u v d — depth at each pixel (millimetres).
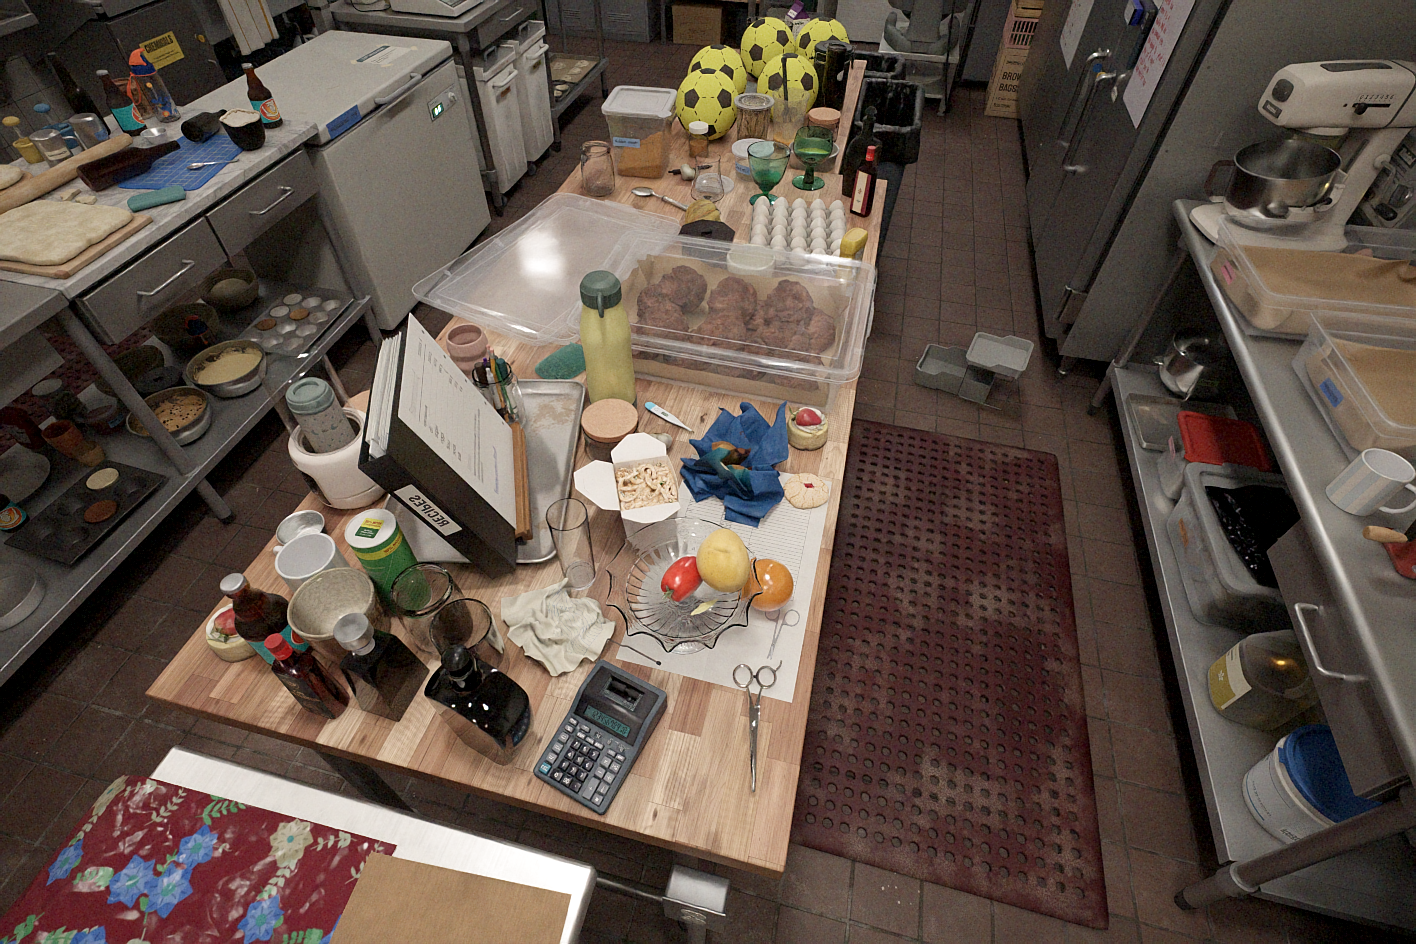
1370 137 1764
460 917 798
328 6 3032
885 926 1558
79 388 2730
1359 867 1423
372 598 951
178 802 878
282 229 2678
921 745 1829
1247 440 1992
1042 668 1966
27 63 3525
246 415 2291
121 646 2007
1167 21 2051
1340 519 1297
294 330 2548
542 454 1269
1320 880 1407
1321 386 1477
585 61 4505
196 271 1974
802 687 976
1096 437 2597
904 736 1838
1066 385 2797
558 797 877
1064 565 2203
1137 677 1959
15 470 2121
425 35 3192
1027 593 2134
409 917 797
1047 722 1858
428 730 933
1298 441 1434
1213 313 2425
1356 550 1250
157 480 2046
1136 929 1557
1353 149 1810
